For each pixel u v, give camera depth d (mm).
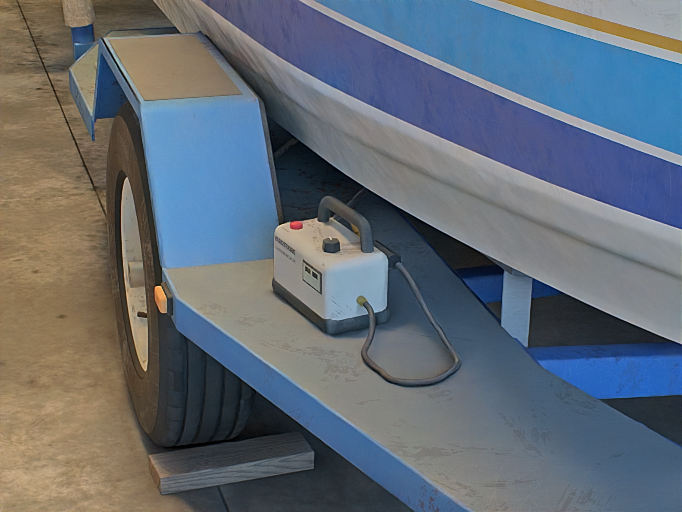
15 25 6099
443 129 1891
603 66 1524
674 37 1404
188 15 3151
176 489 2778
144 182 2622
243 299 2316
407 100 1958
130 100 2605
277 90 2599
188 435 2763
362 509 2737
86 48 3962
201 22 2993
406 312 2280
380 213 2671
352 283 2181
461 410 1992
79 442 2949
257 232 2482
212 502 2752
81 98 3330
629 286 1745
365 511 2731
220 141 2518
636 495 1798
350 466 2879
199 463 2806
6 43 5828
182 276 2396
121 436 2974
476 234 2064
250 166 2516
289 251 2261
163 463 2804
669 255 1582
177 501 2753
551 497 1791
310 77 2258
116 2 6505
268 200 2504
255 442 2883
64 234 3973
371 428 1943
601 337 3429
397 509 2738
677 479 1833
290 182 2817
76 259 3815
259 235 2481
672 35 1405
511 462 1867
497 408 1998
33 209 4143
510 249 1988
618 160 1572
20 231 3989
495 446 1903
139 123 2703
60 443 2944
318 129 2473
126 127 2746
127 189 2936
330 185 2804
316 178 2840
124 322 3046
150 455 2831
